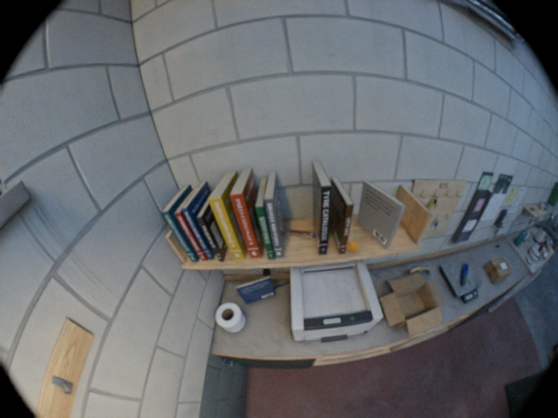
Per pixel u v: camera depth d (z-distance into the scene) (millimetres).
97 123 284
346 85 463
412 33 267
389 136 563
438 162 596
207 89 484
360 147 609
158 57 368
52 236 182
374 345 710
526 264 549
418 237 582
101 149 320
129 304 395
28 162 103
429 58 314
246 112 545
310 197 769
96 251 312
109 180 365
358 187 724
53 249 181
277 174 704
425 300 780
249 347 815
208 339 821
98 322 265
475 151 506
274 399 1086
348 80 450
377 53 363
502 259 665
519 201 606
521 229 814
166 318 552
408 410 701
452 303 720
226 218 548
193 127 571
